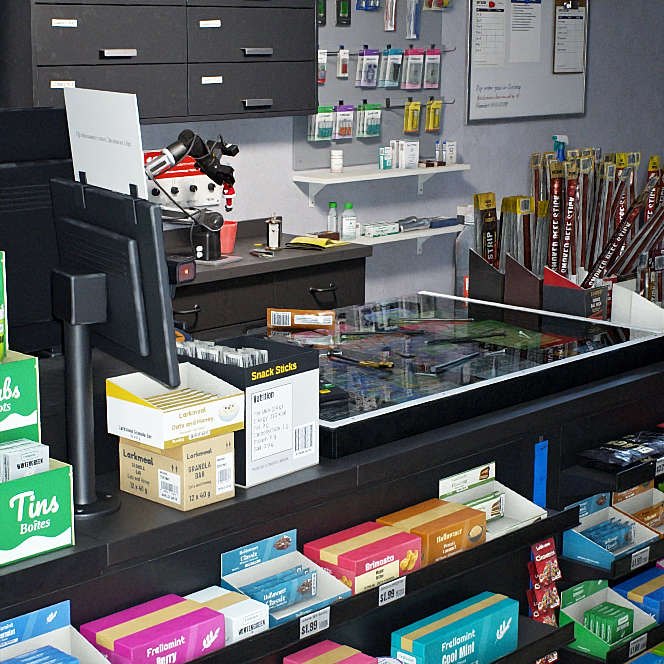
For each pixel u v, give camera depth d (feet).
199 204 16.362
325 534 7.590
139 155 6.209
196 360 7.341
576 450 9.225
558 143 21.314
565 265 11.002
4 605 6.175
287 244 16.165
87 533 6.598
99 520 6.773
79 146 6.831
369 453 7.867
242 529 7.156
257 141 16.940
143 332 6.442
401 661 7.700
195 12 15.143
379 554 7.326
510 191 20.632
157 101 14.949
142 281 6.404
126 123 6.266
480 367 9.679
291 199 17.482
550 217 10.945
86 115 6.670
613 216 11.754
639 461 9.164
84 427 6.816
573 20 20.997
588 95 21.697
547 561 9.029
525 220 11.253
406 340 10.436
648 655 9.701
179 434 6.823
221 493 7.058
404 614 8.177
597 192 11.091
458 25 19.276
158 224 6.189
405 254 19.162
